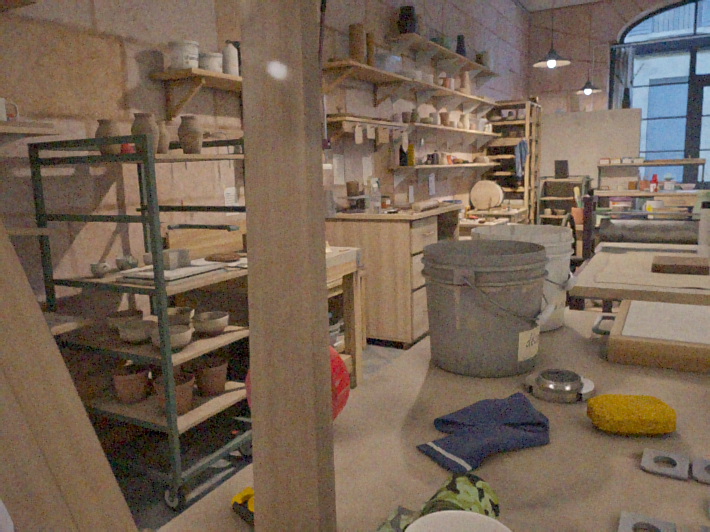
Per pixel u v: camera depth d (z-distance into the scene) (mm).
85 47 2307
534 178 7615
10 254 233
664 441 686
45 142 2003
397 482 616
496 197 6593
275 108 442
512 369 908
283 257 431
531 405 757
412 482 615
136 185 2560
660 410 692
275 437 425
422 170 5337
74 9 2255
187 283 2007
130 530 271
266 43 450
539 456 661
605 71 8547
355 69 3821
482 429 711
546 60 5429
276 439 425
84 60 2306
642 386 854
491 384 881
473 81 6690
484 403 773
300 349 419
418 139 5308
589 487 595
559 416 763
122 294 2523
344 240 3830
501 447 662
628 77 8429
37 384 239
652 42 8285
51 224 2217
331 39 3925
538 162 7476
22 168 2106
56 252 2241
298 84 433
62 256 2264
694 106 8340
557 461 648
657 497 573
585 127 7223
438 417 738
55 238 2233
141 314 2320
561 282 1141
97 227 2397
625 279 1539
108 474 264
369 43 4024
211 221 2989
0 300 229
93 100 2350
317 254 429
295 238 427
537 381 847
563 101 8888
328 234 3882
